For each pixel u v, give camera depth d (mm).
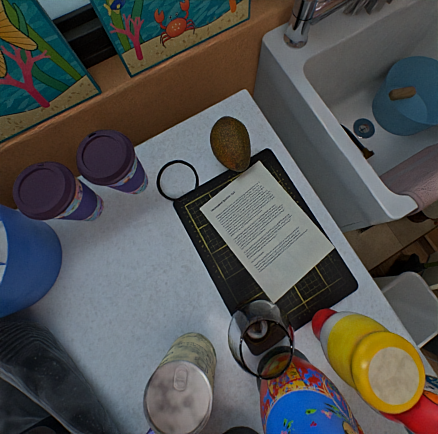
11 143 466
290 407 238
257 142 448
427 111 869
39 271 347
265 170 433
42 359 326
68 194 314
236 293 389
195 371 274
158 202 425
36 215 305
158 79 517
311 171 673
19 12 327
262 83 675
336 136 507
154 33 442
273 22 551
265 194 423
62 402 305
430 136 852
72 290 394
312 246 404
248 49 583
